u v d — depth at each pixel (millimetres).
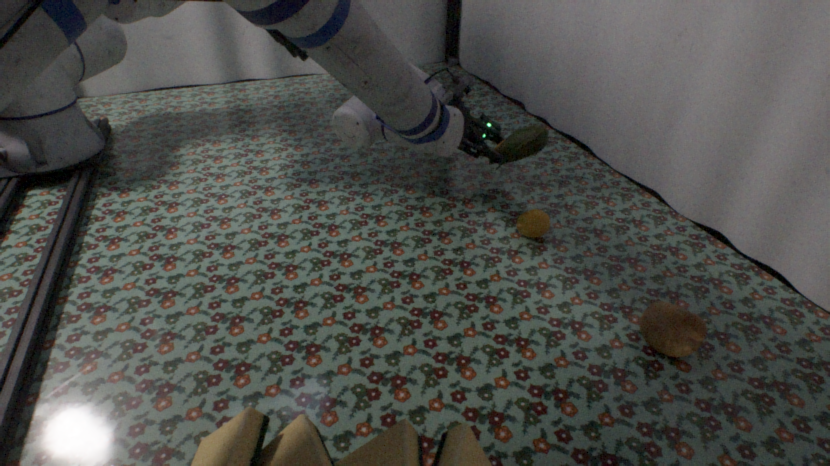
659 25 954
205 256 852
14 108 954
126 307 746
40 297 717
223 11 1496
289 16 527
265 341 695
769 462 560
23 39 433
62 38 469
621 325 733
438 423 593
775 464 558
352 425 589
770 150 814
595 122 1202
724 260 869
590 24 1150
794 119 765
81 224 924
